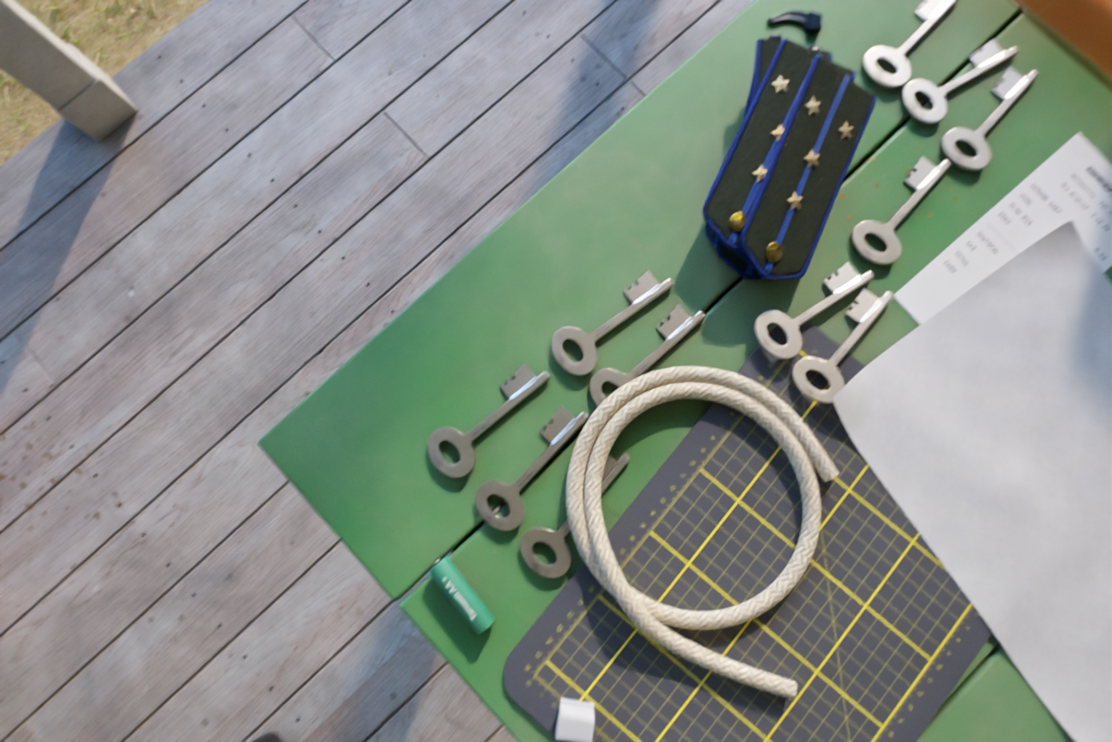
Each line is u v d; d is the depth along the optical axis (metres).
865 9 0.438
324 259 1.180
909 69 0.425
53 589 1.100
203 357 1.159
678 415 0.398
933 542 0.384
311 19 1.248
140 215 1.190
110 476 1.123
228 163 1.205
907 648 0.376
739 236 0.389
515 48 1.241
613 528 0.385
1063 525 0.387
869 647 0.376
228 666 1.080
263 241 1.184
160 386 1.146
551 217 0.415
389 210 1.194
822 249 0.413
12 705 1.068
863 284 0.405
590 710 0.365
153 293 1.169
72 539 1.107
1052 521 0.386
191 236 1.185
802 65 0.398
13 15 0.946
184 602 1.094
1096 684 0.376
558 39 1.245
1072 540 0.386
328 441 0.394
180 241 1.184
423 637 1.088
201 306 1.167
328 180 1.202
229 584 1.098
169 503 1.117
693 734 0.369
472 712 1.072
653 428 0.397
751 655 0.375
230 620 1.090
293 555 1.106
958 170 0.422
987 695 0.376
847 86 0.394
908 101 0.424
